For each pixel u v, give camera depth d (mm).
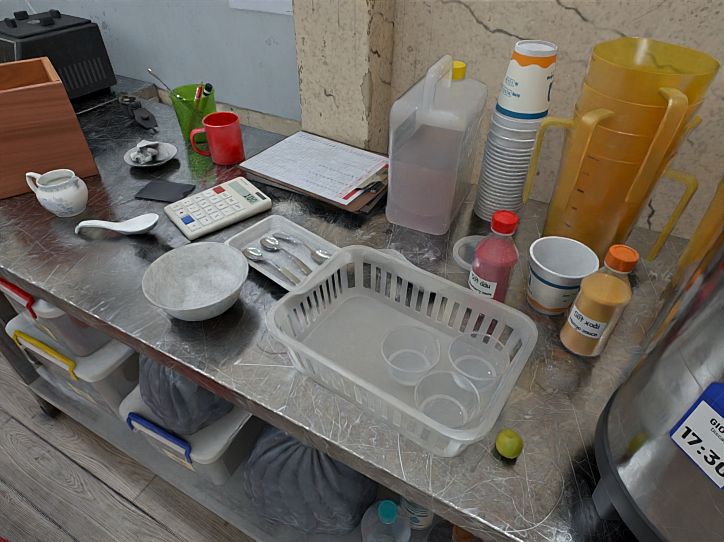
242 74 1289
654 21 791
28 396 1509
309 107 1101
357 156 1031
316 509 927
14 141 896
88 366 1074
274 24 1149
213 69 1330
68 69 1278
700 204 920
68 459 1347
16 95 859
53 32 1221
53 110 905
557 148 993
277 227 852
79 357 1097
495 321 686
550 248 704
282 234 831
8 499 1261
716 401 300
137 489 1282
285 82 1234
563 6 842
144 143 1023
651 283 751
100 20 1439
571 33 860
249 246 816
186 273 730
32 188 884
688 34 779
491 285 647
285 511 958
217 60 1304
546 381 605
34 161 934
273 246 814
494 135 793
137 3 1326
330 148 1060
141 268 775
